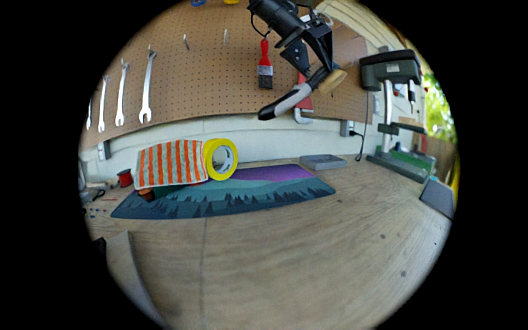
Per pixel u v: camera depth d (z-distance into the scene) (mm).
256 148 557
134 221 160
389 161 447
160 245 133
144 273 80
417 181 290
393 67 283
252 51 359
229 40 317
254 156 564
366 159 555
